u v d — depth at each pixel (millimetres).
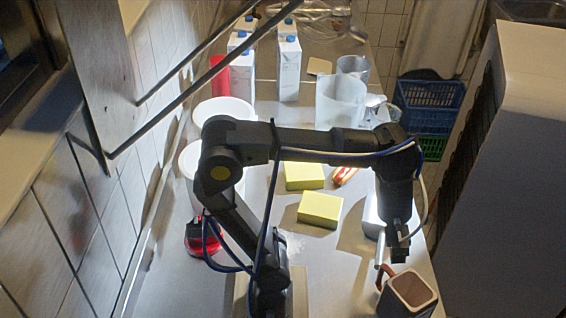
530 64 1261
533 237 1430
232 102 1184
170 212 1049
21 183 498
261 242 671
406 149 591
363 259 965
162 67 1052
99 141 687
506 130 1218
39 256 541
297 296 872
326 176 1165
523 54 1308
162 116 669
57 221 581
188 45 1325
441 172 2031
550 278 1523
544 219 1371
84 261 668
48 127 579
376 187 663
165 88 1086
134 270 854
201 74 1439
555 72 1230
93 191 690
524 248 1472
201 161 555
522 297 1628
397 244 650
